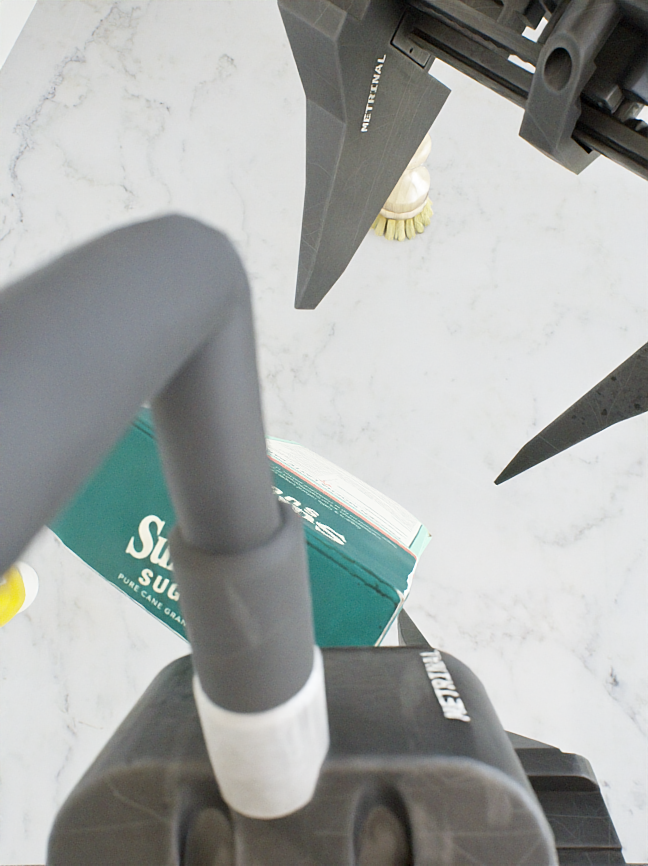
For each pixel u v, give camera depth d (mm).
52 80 627
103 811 53
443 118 588
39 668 447
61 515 147
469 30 141
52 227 570
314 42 145
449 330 516
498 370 502
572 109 123
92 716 434
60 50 640
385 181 185
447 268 535
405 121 176
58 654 449
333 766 52
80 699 438
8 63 638
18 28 646
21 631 455
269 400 504
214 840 55
